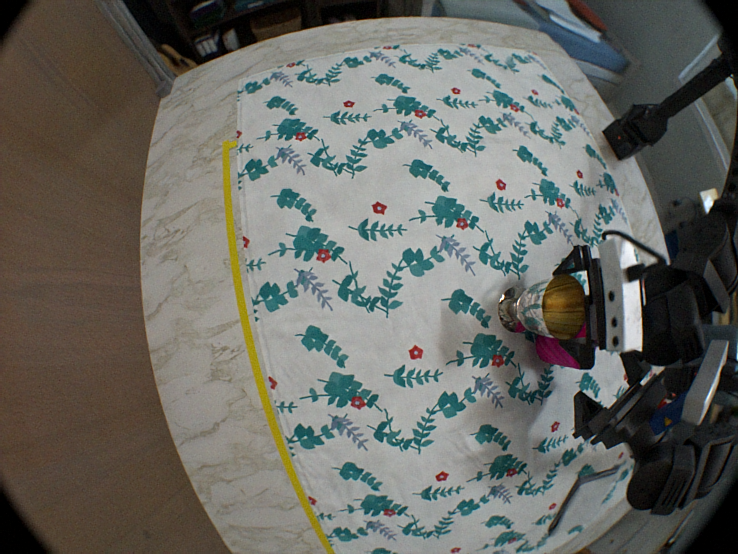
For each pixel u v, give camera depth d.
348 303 0.405
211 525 0.312
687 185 0.870
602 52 0.920
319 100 0.475
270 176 0.444
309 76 0.489
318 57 0.502
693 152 0.709
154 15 0.794
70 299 0.224
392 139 0.455
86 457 0.149
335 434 0.368
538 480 0.337
